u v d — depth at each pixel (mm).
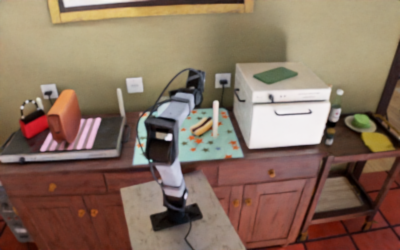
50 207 1370
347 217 1713
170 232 994
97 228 1473
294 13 1415
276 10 1401
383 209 2020
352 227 1902
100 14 1314
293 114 1173
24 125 1280
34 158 1233
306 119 1237
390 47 1562
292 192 1455
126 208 1088
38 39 1364
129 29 1392
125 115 1599
